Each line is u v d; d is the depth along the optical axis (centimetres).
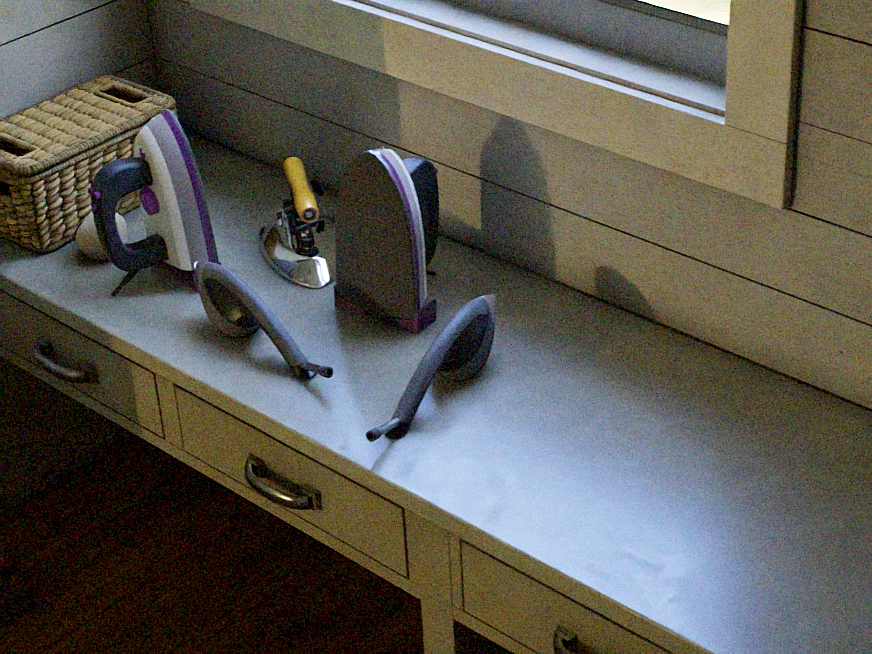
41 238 266.2
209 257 255.6
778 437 219.9
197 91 295.6
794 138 214.1
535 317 246.4
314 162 281.8
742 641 189.0
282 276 258.9
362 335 244.5
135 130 272.4
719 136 219.5
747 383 230.2
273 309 251.5
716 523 206.1
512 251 258.2
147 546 292.8
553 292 251.8
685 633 190.5
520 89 240.1
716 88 225.3
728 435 220.7
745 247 226.9
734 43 211.8
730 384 230.2
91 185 270.1
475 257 261.3
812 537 203.1
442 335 228.9
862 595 194.3
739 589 196.1
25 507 303.3
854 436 219.3
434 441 222.6
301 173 261.0
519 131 246.5
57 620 278.1
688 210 231.0
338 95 270.5
